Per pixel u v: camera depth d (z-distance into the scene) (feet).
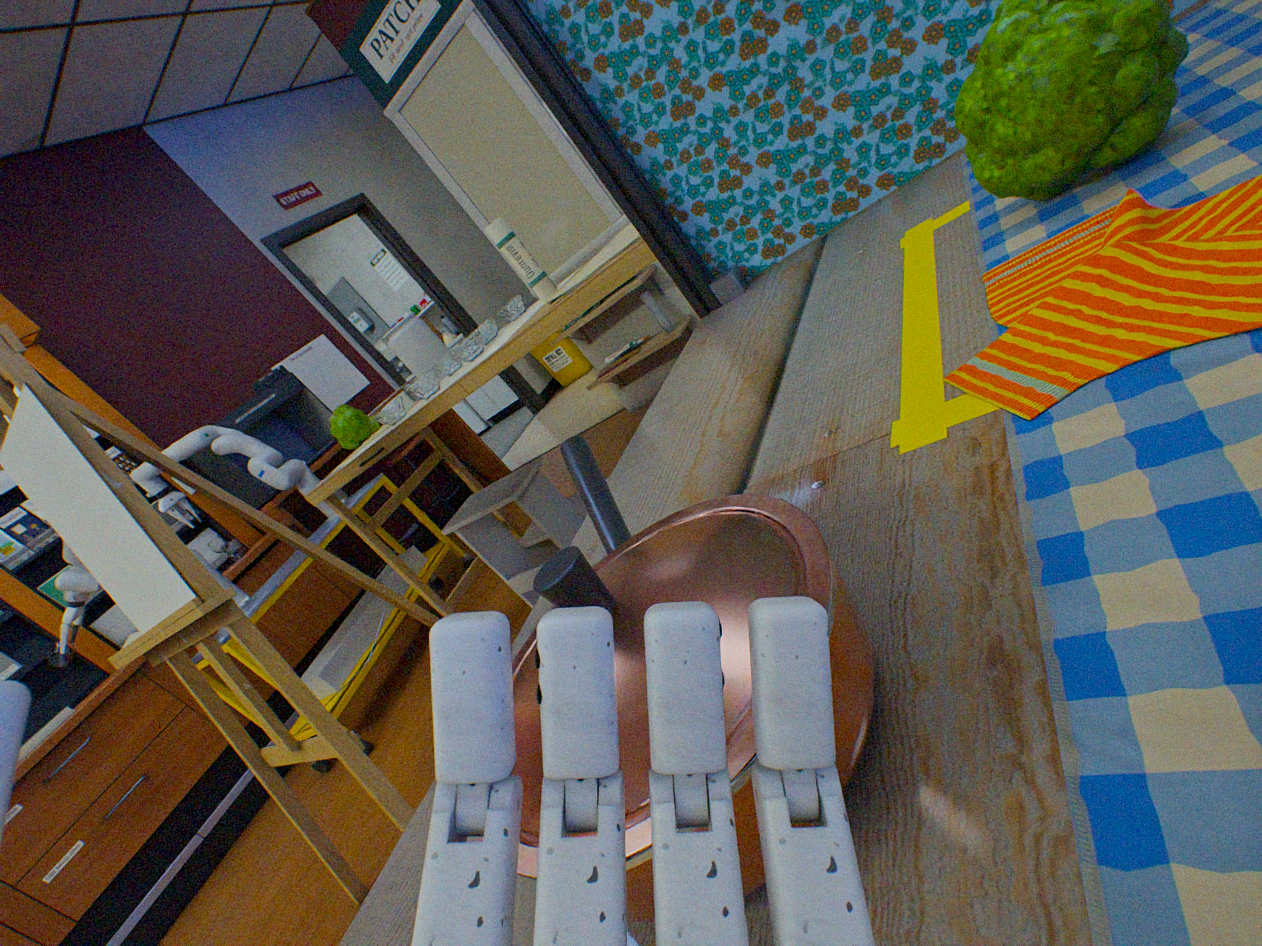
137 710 8.109
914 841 0.683
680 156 2.818
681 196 2.924
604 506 1.396
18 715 0.283
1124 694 0.658
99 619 9.063
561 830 0.366
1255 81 1.429
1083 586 0.777
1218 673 0.619
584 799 0.380
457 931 0.338
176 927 7.627
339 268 21.728
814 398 1.653
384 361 14.698
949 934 0.601
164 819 7.945
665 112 2.728
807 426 1.560
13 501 8.928
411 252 16.459
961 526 0.984
